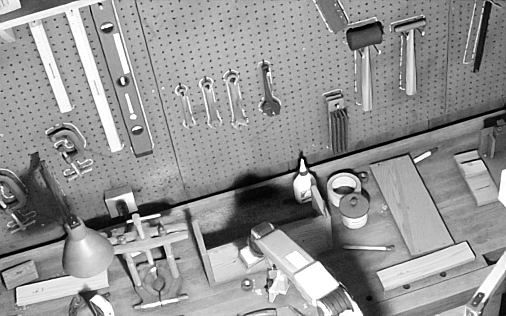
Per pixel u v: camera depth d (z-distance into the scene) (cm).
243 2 239.4
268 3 242.0
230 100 262.7
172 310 262.8
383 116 285.9
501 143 279.7
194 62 249.0
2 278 278.9
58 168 261.9
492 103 300.3
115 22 228.2
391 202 279.1
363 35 252.7
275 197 289.0
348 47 261.2
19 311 269.0
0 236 274.6
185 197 289.6
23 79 236.2
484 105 299.8
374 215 278.6
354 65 266.9
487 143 283.4
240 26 244.8
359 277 262.9
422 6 258.1
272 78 261.3
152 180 279.9
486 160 284.0
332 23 251.2
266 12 243.9
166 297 262.8
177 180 279.6
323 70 264.8
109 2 223.4
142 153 262.8
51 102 244.3
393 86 277.7
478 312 190.0
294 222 278.4
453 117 299.6
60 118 249.3
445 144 296.1
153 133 263.1
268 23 246.8
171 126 263.2
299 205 285.4
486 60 281.4
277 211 284.7
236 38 247.3
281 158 286.1
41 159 257.6
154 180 276.8
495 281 194.3
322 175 291.9
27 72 235.0
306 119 277.0
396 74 274.5
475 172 281.2
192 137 268.7
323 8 246.5
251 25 245.6
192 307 262.7
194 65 249.9
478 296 192.0
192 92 256.4
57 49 232.7
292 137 280.8
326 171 291.1
